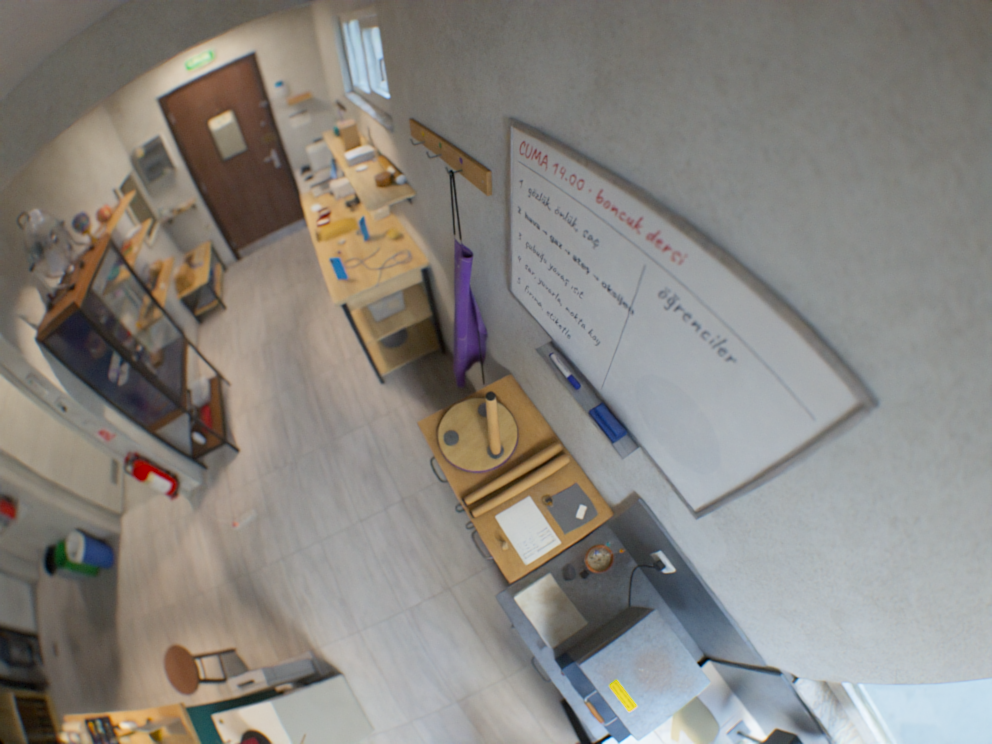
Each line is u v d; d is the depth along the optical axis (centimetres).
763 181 35.2
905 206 20.6
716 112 35.6
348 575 184.6
